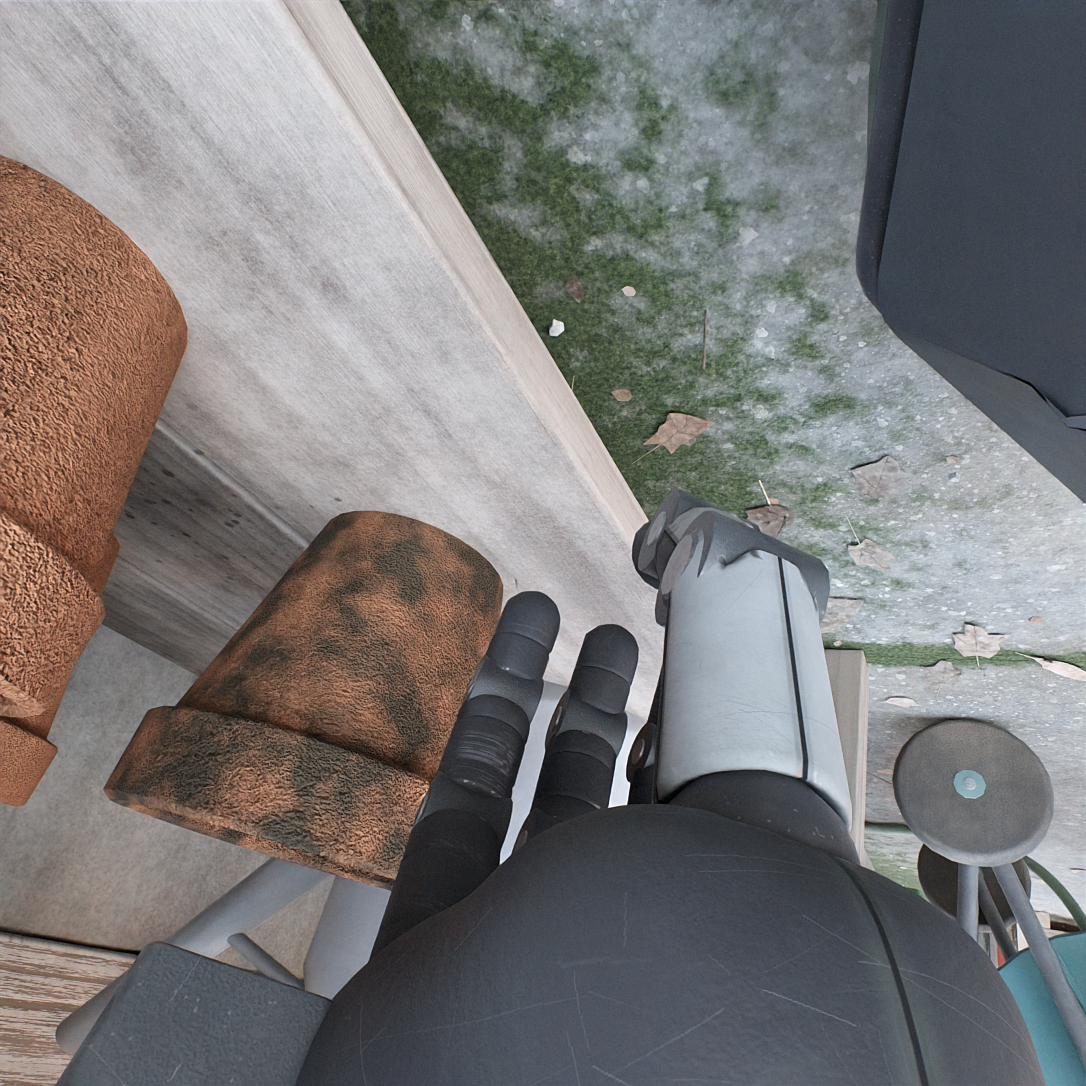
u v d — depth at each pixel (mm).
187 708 220
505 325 194
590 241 432
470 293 180
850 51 316
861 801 717
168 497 321
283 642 240
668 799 84
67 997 542
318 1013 70
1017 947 1632
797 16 309
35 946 525
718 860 59
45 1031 527
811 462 551
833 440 525
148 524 353
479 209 432
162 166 166
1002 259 158
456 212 176
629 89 352
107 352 178
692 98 349
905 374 458
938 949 59
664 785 82
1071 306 147
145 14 136
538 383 208
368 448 248
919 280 186
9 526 144
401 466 252
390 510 281
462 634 269
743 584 101
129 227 186
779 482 580
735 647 91
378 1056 59
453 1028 57
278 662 234
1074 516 529
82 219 178
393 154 156
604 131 373
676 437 561
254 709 222
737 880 58
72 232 175
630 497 262
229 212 174
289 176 161
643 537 162
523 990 54
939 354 200
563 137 381
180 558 382
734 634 93
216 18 134
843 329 441
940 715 879
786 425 524
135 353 187
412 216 163
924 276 183
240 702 224
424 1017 59
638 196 400
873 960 54
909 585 658
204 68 143
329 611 248
